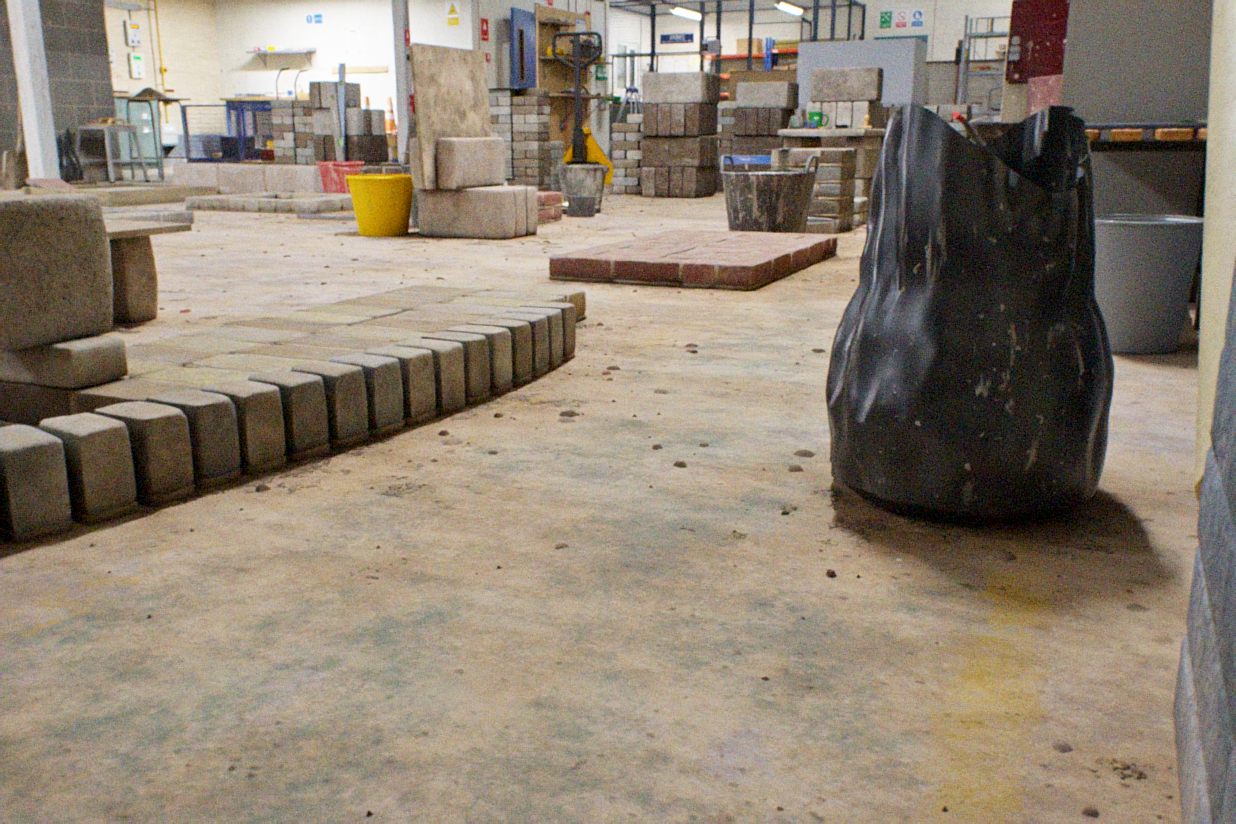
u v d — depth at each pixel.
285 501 1.416
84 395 1.675
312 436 1.601
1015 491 1.266
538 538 1.284
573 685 0.943
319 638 1.032
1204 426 0.966
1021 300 1.258
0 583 1.162
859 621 1.066
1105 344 1.325
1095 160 3.243
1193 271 2.323
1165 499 1.421
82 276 1.734
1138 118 3.176
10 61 9.693
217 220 5.967
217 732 0.872
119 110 13.569
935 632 1.043
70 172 9.817
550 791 0.792
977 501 1.271
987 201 1.261
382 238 4.962
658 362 2.271
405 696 0.925
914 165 1.291
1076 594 1.129
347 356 1.752
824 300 3.108
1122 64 3.163
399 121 13.095
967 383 1.259
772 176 4.371
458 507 1.392
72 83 10.268
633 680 0.951
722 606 1.099
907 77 13.603
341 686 0.943
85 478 1.316
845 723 0.883
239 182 8.134
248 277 3.616
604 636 1.034
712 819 0.760
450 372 1.847
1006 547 1.256
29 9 8.507
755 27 20.134
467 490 1.458
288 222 5.845
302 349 2.011
